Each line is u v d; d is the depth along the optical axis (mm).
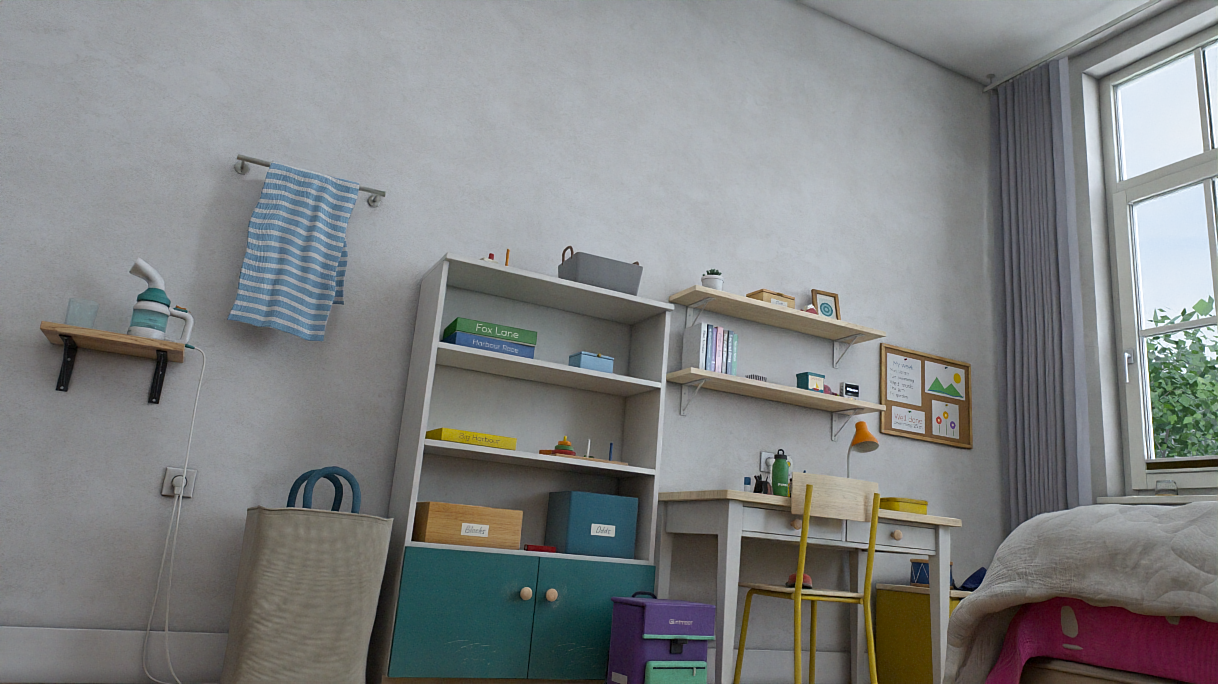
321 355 2691
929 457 3826
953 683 1296
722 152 3598
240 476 2521
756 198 3638
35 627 2224
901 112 4165
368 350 2762
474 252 2995
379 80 2950
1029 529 1282
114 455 2383
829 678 3335
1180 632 1097
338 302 2683
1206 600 1027
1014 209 4102
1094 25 3958
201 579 2426
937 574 3055
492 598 2483
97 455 2365
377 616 2550
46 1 2515
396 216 2888
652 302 2919
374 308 2796
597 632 2614
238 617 2196
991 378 4112
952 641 1308
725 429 3346
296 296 2587
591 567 2644
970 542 3847
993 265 4273
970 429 3959
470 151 3060
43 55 2485
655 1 3581
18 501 2264
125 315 2459
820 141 3875
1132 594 1105
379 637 2479
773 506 2786
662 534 3032
